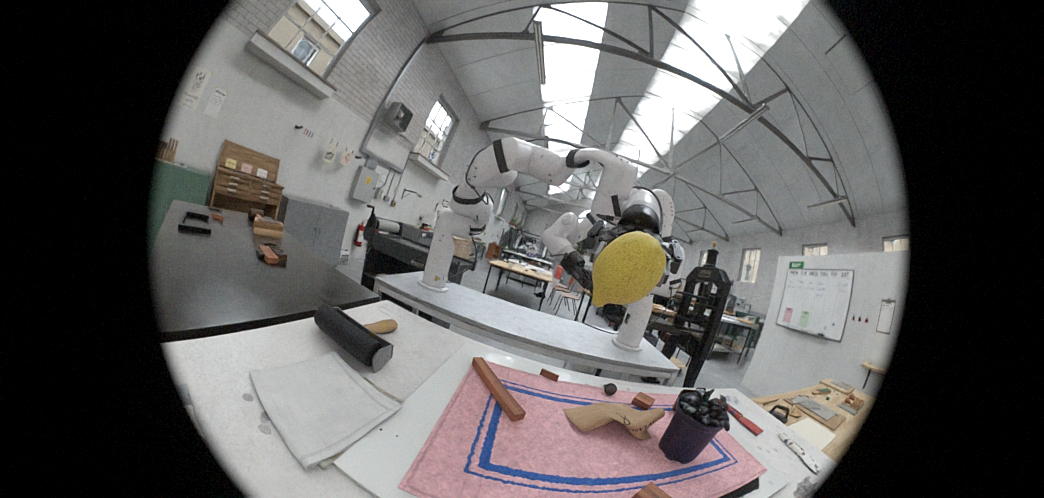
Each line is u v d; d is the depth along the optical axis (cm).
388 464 12.2
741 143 510.0
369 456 11.9
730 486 8.5
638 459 19.9
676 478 14.4
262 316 19.8
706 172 780.8
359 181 297.7
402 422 19.4
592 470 18.2
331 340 28.2
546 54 437.1
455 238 596.1
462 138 609.5
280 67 88.5
